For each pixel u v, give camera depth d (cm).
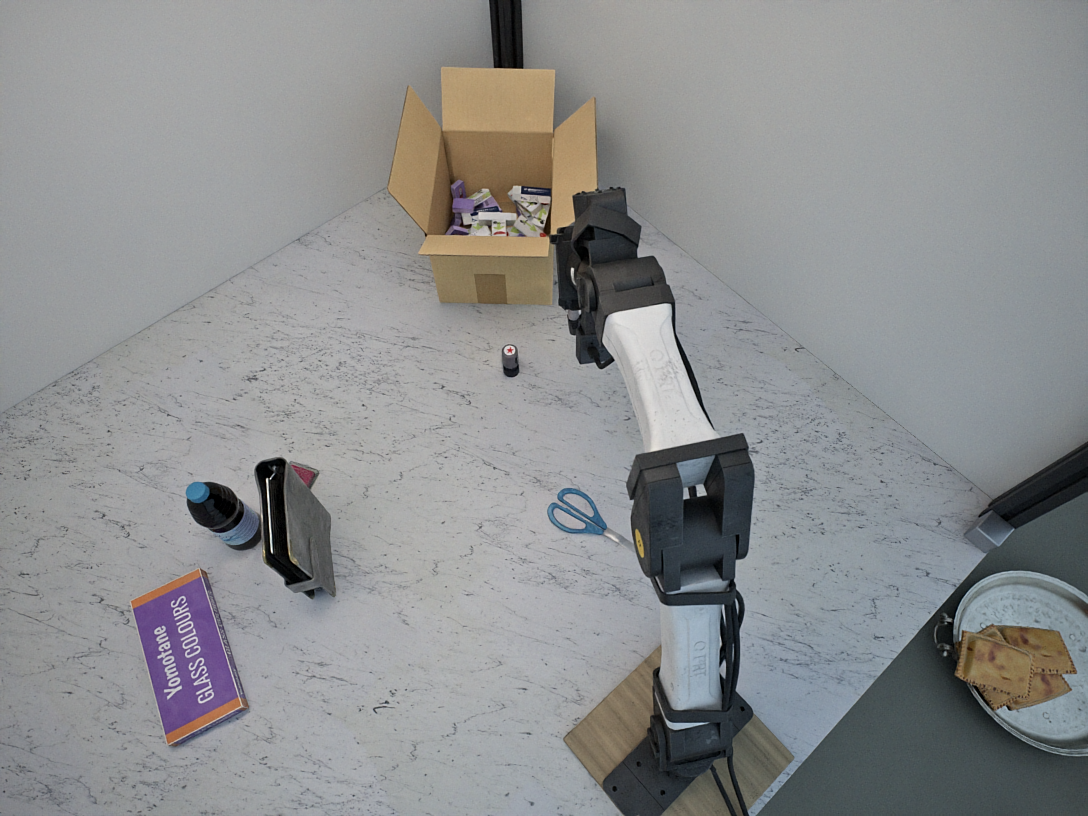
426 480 103.0
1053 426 85.8
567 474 103.3
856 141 83.4
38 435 106.9
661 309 65.2
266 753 86.3
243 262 120.2
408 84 117.7
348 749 86.4
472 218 120.0
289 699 89.1
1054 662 158.0
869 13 73.2
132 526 100.0
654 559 59.5
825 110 84.2
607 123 118.3
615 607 94.2
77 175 91.9
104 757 86.2
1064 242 71.7
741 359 112.4
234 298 118.8
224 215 111.2
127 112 90.7
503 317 116.5
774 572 96.3
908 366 98.3
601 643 92.1
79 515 100.8
